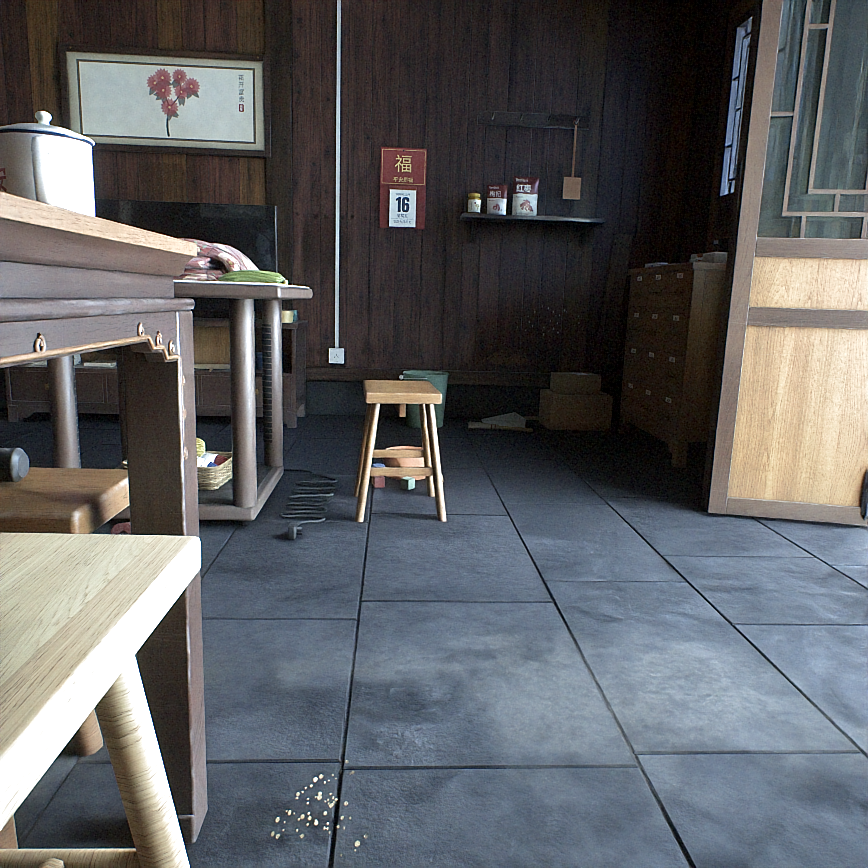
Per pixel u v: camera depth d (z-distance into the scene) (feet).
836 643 5.162
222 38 12.796
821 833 3.280
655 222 13.837
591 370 14.312
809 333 7.686
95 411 12.466
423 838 3.169
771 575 6.438
